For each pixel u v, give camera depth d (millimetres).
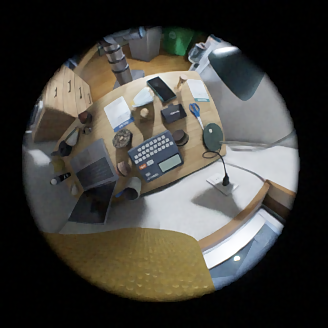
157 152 268
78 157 267
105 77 579
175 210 218
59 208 250
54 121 205
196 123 305
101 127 264
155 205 275
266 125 162
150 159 272
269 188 81
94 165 290
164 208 244
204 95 265
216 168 317
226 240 106
